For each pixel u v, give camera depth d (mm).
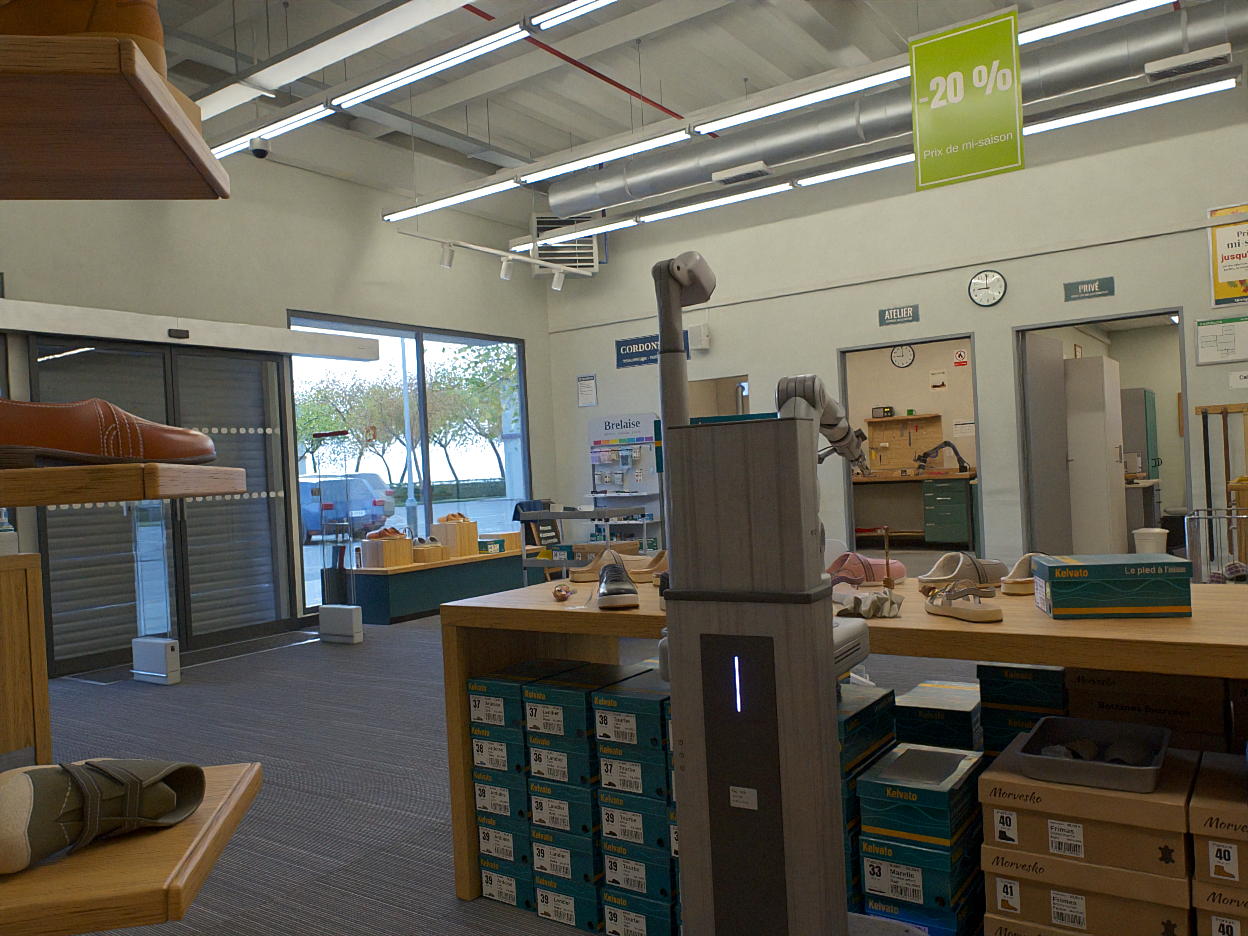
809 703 1466
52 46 758
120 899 765
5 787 802
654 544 9756
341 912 2563
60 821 835
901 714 2542
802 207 8842
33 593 4021
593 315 10242
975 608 1930
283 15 6607
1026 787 1778
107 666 6513
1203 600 2011
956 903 1906
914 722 2529
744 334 9227
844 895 1539
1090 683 2253
